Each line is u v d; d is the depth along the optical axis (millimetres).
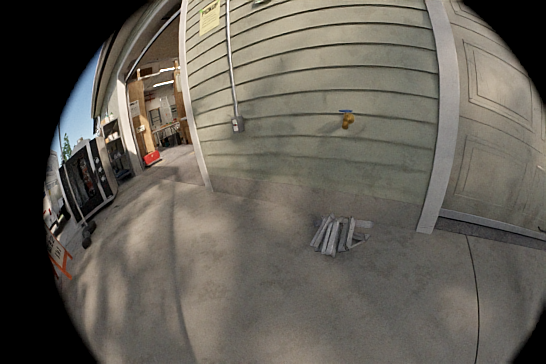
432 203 781
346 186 978
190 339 494
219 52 783
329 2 438
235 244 953
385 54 531
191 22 653
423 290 609
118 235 1069
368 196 943
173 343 460
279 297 679
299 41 627
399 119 678
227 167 1290
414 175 778
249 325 575
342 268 775
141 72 2395
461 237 799
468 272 608
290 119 899
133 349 357
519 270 458
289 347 501
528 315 217
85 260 748
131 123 2261
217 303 651
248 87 876
